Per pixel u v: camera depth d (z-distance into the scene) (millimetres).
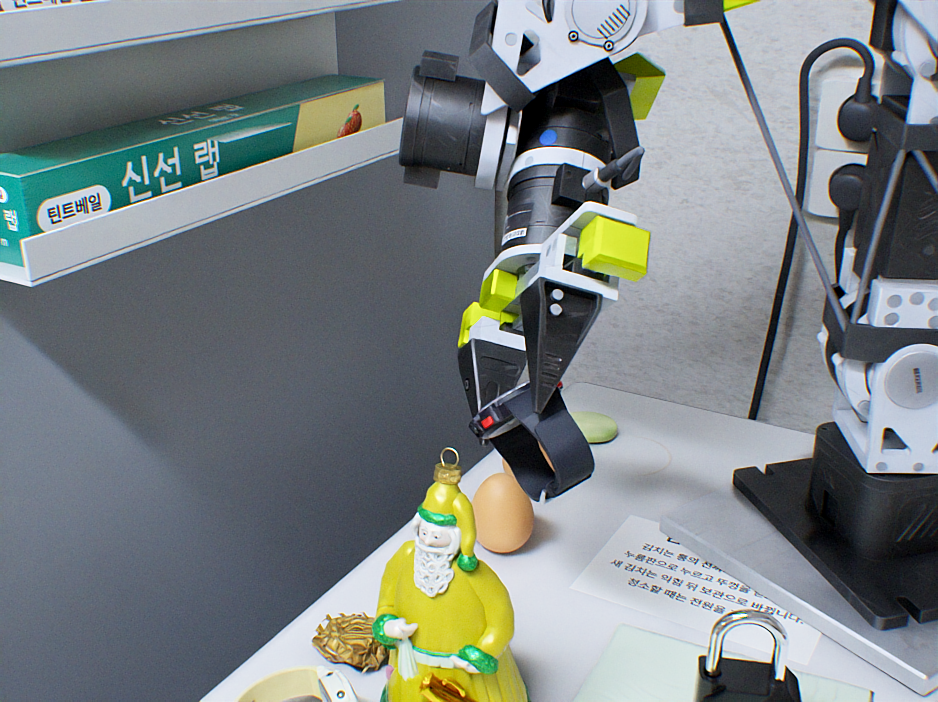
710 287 1044
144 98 662
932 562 682
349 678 621
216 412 782
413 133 603
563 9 564
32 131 598
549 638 653
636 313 1094
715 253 1029
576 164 596
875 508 671
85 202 575
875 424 654
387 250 932
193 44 687
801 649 642
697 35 966
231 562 831
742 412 1073
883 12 592
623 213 532
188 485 772
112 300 677
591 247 526
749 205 996
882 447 681
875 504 670
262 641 887
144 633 763
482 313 651
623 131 612
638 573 712
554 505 790
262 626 883
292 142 712
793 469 789
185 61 684
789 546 715
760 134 969
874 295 632
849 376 654
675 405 937
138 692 770
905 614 635
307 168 711
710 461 848
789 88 942
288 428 860
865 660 633
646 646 640
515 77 574
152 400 724
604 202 611
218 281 757
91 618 716
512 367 622
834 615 649
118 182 591
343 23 820
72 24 532
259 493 845
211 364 767
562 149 598
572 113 607
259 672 627
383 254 928
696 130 997
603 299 545
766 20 932
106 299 673
